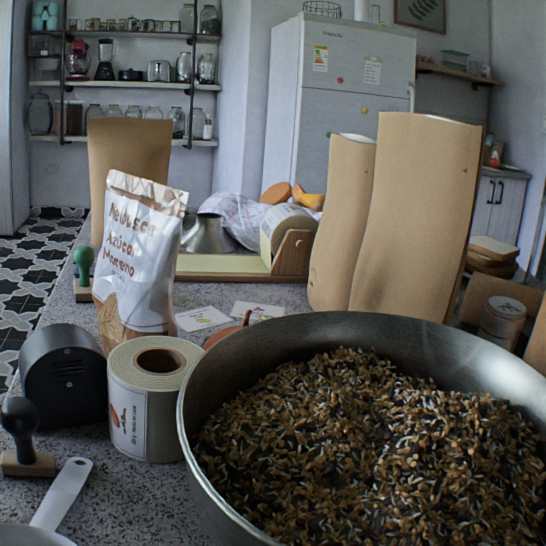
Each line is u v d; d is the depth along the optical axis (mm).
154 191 429
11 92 3481
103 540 255
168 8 3881
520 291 487
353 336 356
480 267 699
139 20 3759
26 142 4048
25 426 289
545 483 200
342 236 559
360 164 525
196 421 281
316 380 302
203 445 262
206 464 253
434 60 2644
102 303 469
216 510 180
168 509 288
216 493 176
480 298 520
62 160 4190
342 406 270
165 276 410
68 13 3863
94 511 282
